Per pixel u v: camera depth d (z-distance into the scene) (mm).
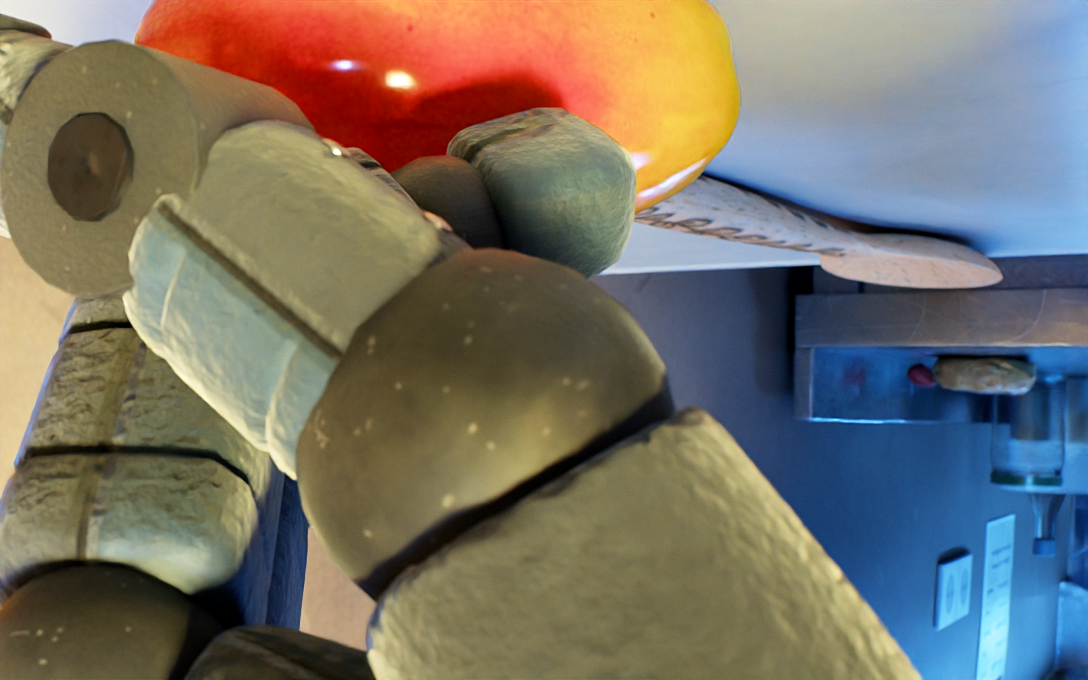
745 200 324
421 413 63
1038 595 1887
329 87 130
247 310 71
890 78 215
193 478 80
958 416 1271
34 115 82
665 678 53
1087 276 771
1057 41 182
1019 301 794
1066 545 2108
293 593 104
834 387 954
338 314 68
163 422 84
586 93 131
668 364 815
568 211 107
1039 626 1909
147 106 76
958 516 1421
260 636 71
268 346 70
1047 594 1959
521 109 130
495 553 58
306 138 77
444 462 62
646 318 792
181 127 74
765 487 61
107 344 92
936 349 861
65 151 79
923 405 1159
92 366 90
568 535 57
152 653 71
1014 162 273
